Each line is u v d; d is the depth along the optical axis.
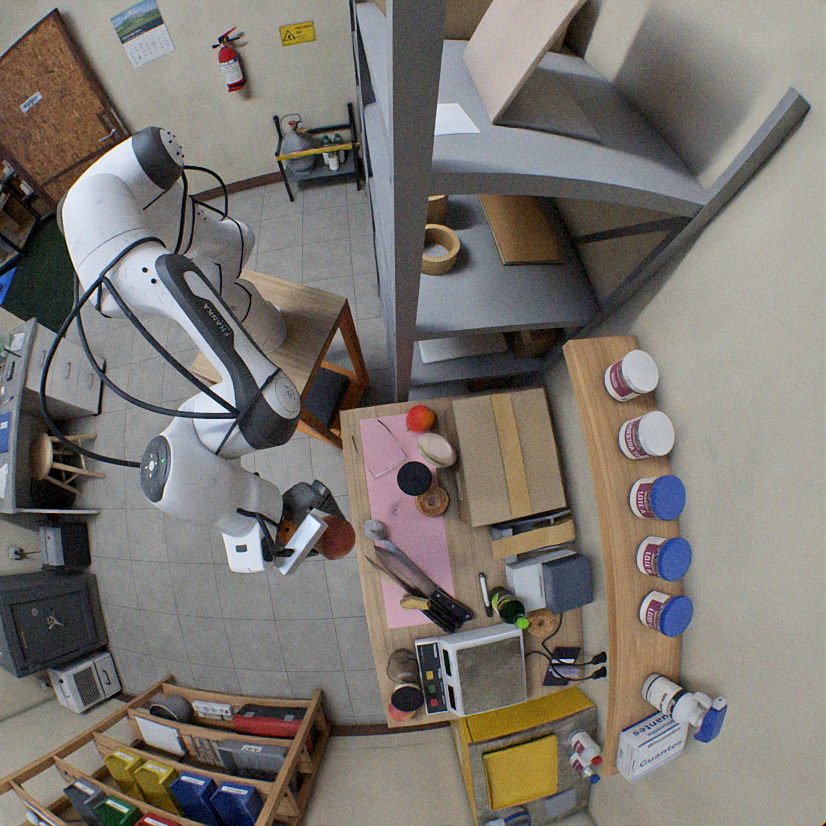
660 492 0.400
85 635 1.196
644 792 0.319
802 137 0.117
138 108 1.244
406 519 0.879
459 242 0.680
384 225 0.689
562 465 0.921
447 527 0.876
